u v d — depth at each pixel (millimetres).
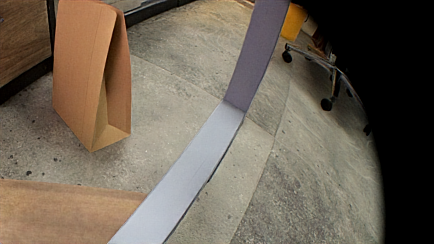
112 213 542
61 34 495
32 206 532
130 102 543
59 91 618
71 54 499
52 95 662
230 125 359
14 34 535
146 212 303
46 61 728
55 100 660
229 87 364
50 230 514
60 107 653
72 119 626
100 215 537
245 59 304
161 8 959
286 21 893
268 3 205
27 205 532
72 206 540
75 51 482
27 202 535
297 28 890
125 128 616
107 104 552
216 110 373
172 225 295
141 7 799
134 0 751
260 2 213
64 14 453
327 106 680
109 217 538
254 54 286
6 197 536
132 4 760
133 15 797
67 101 606
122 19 362
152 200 309
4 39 526
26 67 637
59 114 676
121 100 541
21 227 510
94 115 532
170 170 326
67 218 529
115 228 528
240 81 340
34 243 499
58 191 553
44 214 527
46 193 548
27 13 515
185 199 308
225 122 362
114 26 389
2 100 704
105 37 393
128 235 293
